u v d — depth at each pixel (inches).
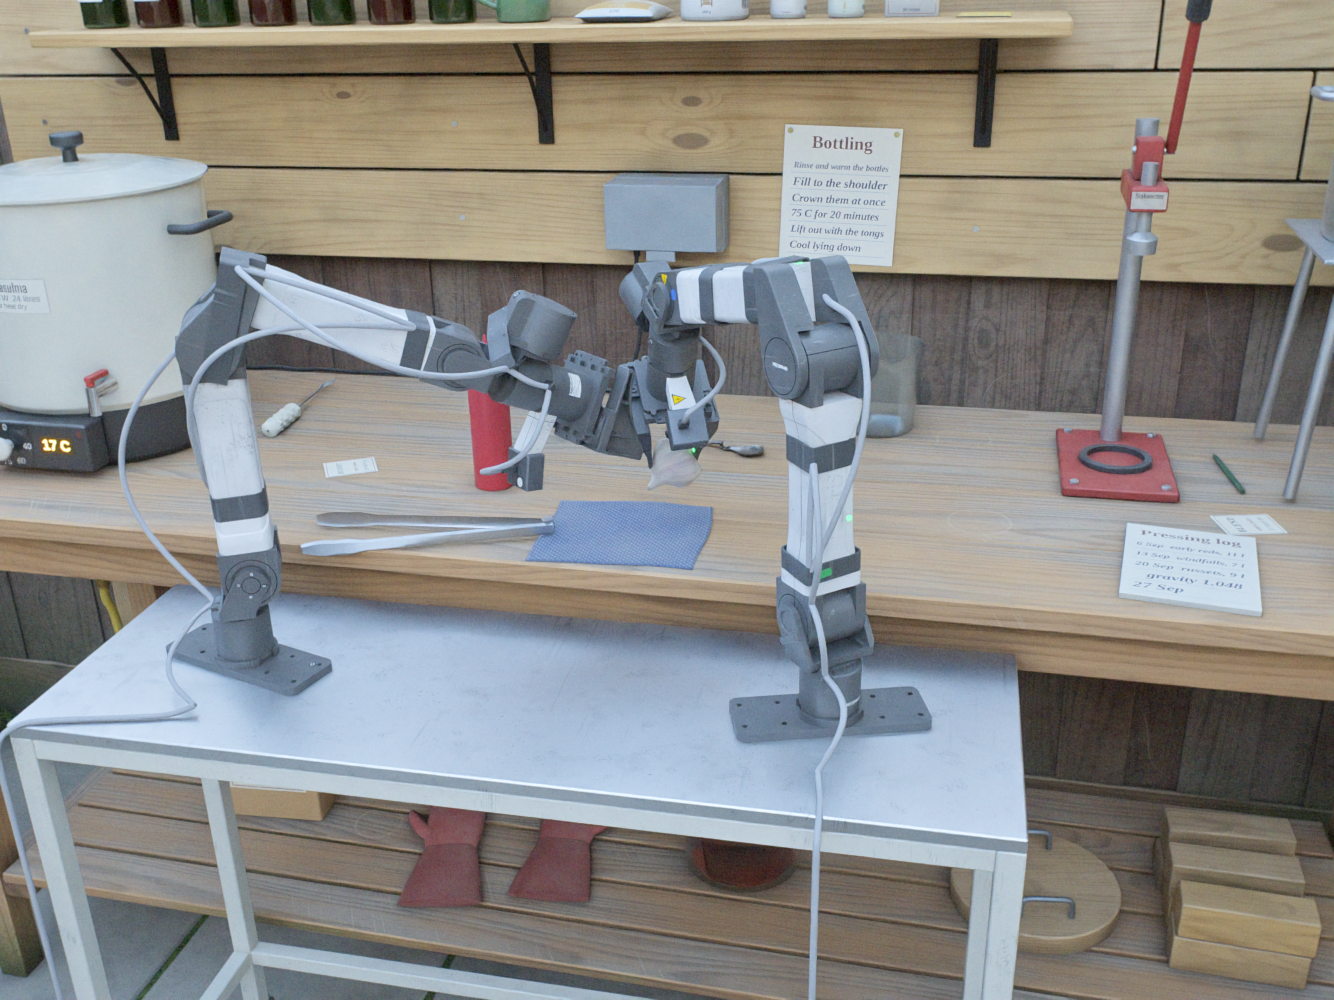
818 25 66.98
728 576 58.70
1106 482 65.88
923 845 47.14
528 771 50.67
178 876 79.70
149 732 53.94
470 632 60.95
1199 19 57.46
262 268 53.35
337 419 79.50
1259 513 63.32
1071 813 82.90
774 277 47.55
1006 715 53.33
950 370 81.77
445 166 82.25
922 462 70.52
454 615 62.53
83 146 87.89
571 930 74.42
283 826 83.93
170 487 70.22
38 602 107.66
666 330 56.99
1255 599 54.85
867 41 73.40
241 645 57.34
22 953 83.52
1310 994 68.45
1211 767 87.65
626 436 59.93
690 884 77.73
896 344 81.72
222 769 53.15
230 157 85.59
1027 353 79.96
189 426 53.28
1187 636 54.15
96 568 69.61
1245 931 68.24
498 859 80.33
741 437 74.76
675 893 77.02
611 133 78.90
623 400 58.97
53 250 67.72
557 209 81.57
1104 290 77.66
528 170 83.13
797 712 53.24
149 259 70.13
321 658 58.33
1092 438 71.53
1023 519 63.45
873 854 47.77
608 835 82.16
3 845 80.99
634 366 62.14
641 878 78.35
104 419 71.81
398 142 82.39
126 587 101.84
